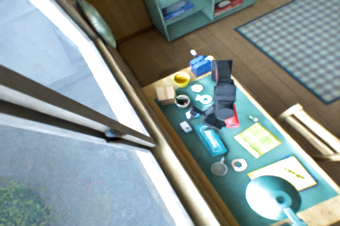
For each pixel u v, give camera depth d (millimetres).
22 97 256
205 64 1207
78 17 1070
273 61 2066
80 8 1132
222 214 1013
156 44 2427
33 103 276
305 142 1738
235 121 985
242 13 2368
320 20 2144
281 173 1022
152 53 2388
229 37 2277
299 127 1172
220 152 1092
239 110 1193
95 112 445
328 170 1632
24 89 257
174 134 1211
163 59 2328
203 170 1105
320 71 1940
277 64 2046
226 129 1166
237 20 2344
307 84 1916
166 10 2072
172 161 890
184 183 848
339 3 2179
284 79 1980
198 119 1218
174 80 1250
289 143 1078
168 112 1270
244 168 1059
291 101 1889
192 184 841
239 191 1037
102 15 2080
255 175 1039
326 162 1655
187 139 1185
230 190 1046
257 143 1102
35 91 278
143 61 2368
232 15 2384
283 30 2179
